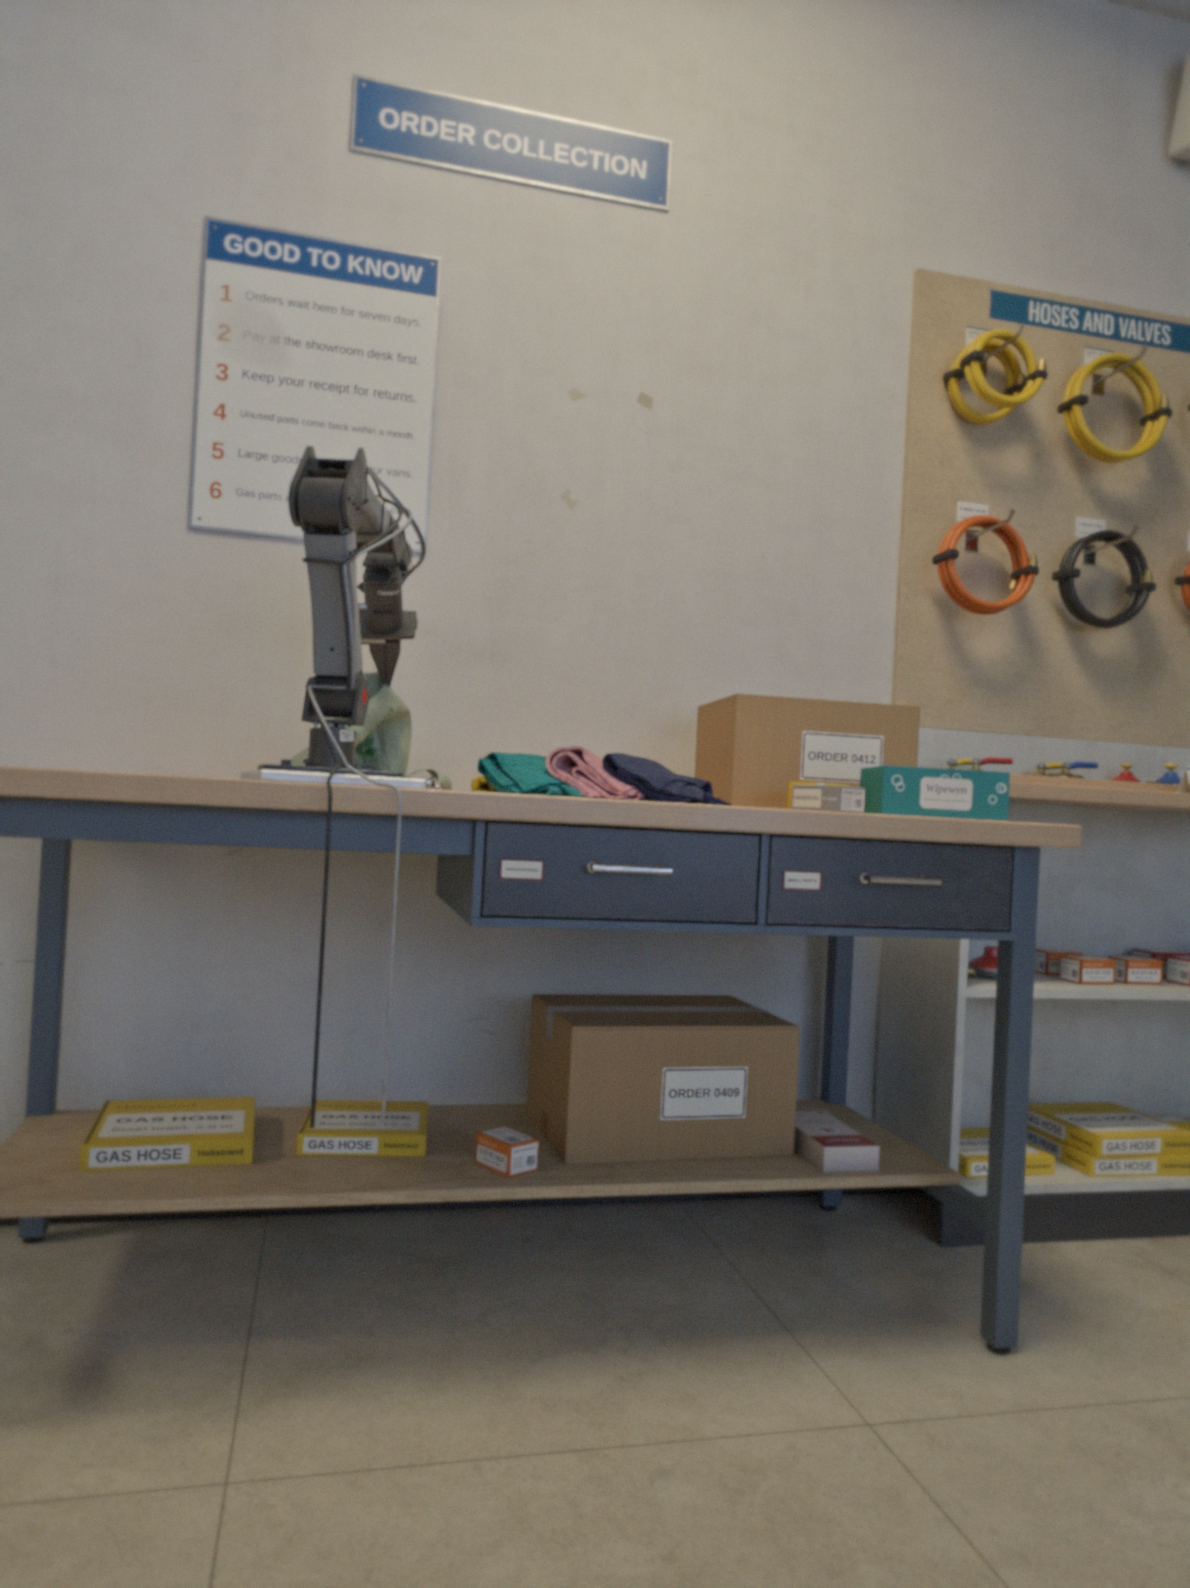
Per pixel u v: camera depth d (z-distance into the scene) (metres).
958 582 2.243
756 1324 1.692
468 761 2.121
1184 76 2.437
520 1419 1.396
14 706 1.930
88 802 1.335
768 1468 1.319
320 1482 1.248
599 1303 1.735
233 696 2.017
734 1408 1.448
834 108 2.301
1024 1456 1.375
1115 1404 1.513
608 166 2.178
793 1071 1.839
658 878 1.493
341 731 1.499
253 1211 2.017
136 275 1.976
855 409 2.315
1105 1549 1.205
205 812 1.367
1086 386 2.425
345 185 2.063
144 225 1.979
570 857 1.464
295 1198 1.544
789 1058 1.837
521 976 2.147
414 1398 1.432
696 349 2.230
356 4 2.068
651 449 2.208
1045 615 2.403
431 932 2.105
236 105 2.017
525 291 2.146
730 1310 1.735
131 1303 1.656
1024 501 2.389
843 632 2.309
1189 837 2.493
